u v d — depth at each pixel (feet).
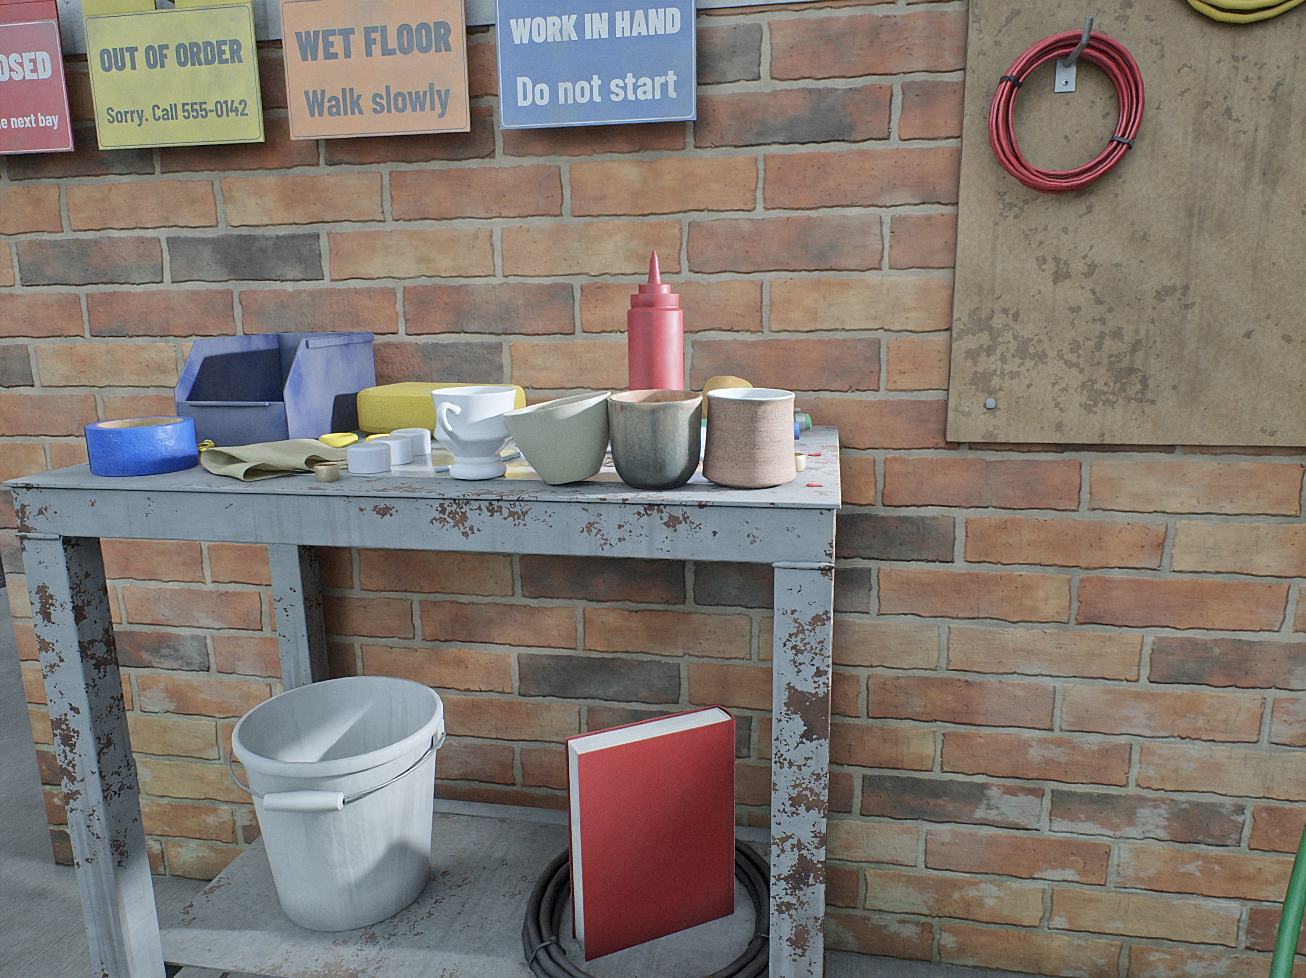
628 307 4.030
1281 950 3.475
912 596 4.074
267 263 4.295
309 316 4.314
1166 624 3.900
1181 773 4.024
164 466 3.061
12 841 5.585
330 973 3.441
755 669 4.284
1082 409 3.722
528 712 4.553
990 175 3.599
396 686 4.143
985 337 3.731
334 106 3.926
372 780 3.510
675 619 4.304
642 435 2.597
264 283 4.320
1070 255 3.608
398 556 4.499
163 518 2.897
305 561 4.393
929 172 3.691
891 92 3.653
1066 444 3.818
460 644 4.541
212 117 4.036
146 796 5.107
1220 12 3.303
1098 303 3.626
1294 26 3.312
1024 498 3.896
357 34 3.848
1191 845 4.085
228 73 3.984
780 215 3.831
